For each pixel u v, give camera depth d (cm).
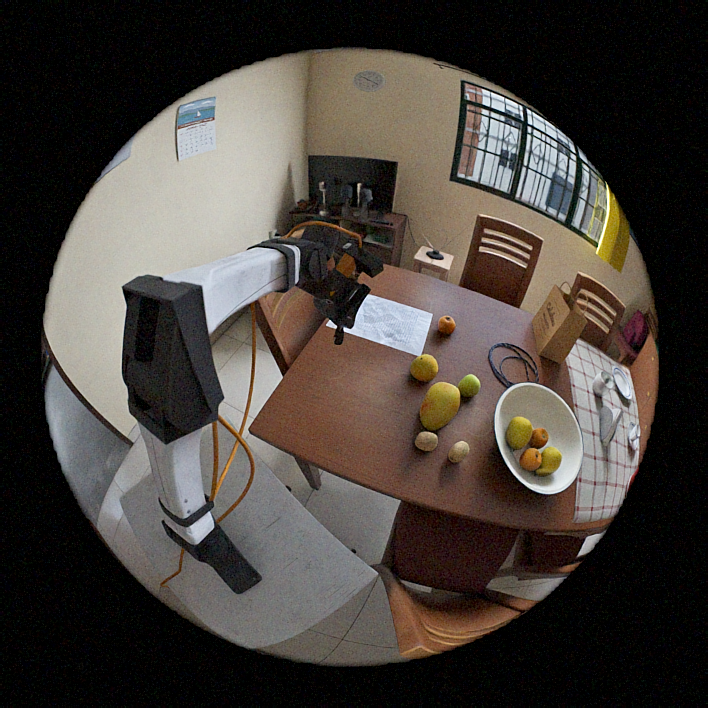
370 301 87.7
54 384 126.7
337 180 171.0
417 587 81.5
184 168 90.8
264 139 130.1
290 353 81.7
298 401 61.4
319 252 35.7
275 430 56.0
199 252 131.7
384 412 60.4
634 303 123.9
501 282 127.4
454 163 150.0
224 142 103.5
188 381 18.3
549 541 53.0
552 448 46.2
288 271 30.8
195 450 23.4
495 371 69.0
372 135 152.1
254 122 112.1
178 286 16.0
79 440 104.0
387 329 78.9
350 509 108.5
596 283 80.3
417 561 56.5
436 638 18.3
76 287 60.0
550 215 140.2
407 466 51.7
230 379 153.9
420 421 59.0
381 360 70.8
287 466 121.2
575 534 39.6
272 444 54.6
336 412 60.0
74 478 79.9
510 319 86.8
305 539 38.1
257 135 122.3
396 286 94.7
